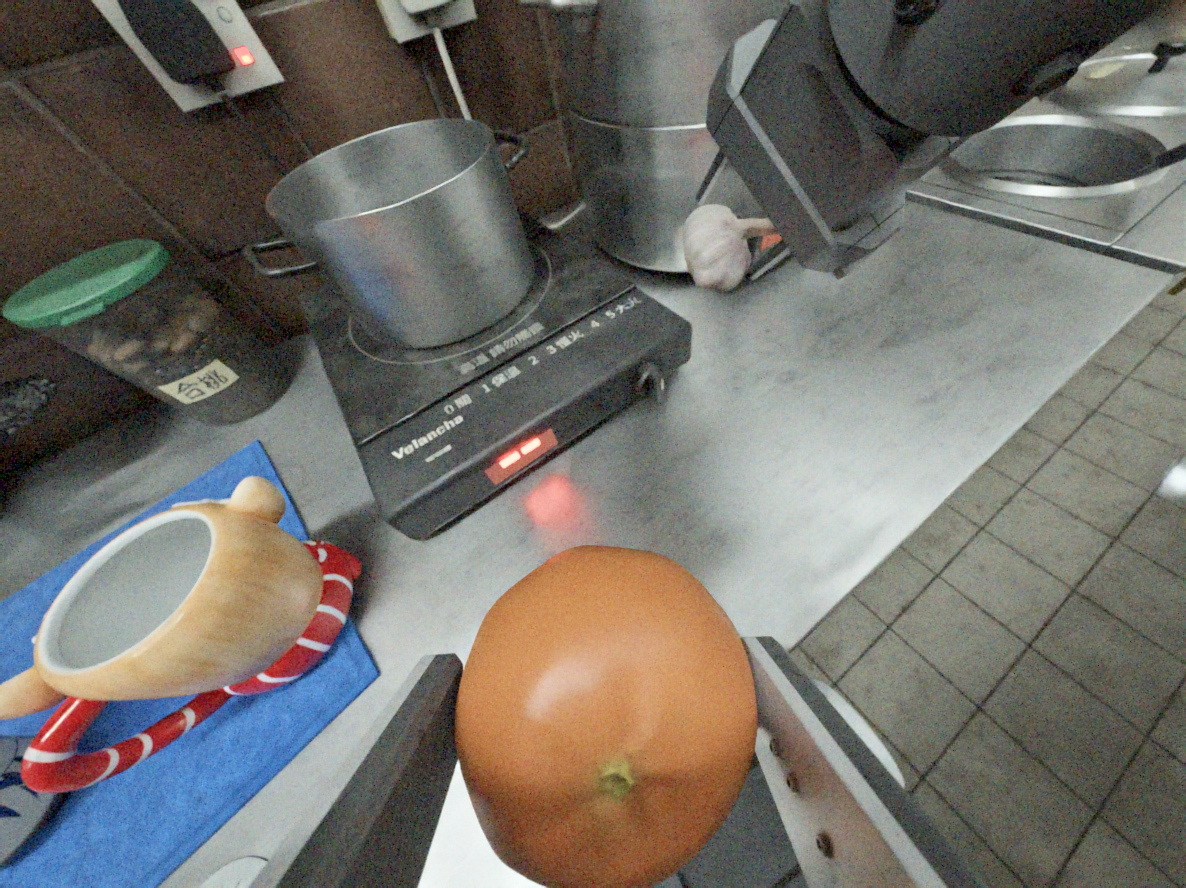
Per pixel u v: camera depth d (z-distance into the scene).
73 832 0.232
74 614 0.203
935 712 0.842
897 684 0.878
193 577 0.254
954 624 0.926
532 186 0.570
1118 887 0.682
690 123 0.329
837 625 0.959
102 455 0.429
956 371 0.331
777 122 0.175
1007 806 0.752
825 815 0.058
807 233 0.196
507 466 0.300
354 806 0.053
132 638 0.224
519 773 0.061
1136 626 0.877
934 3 0.104
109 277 0.321
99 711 0.191
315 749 0.241
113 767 0.200
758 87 0.171
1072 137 0.529
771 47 0.158
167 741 0.219
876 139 0.149
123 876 0.217
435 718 0.073
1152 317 1.340
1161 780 0.744
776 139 0.180
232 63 0.318
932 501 0.273
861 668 0.904
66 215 0.353
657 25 0.287
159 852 0.220
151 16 0.285
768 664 0.080
